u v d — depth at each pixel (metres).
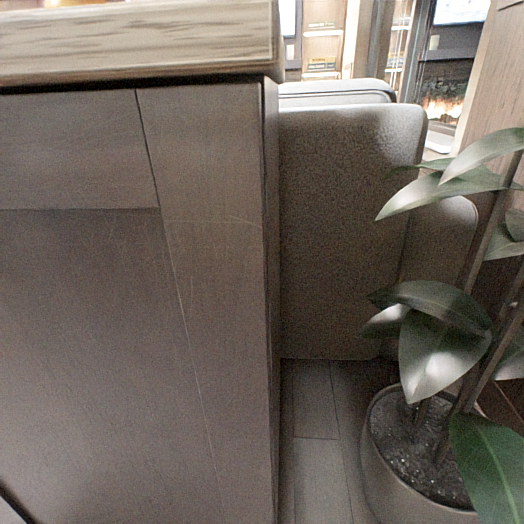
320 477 0.732
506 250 0.419
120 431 0.363
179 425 0.345
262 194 0.196
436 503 0.483
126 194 0.203
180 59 0.149
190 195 0.199
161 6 0.140
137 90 0.171
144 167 0.193
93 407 0.343
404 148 0.567
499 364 0.432
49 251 0.241
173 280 0.244
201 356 0.274
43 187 0.206
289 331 0.811
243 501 0.408
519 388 0.726
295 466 0.757
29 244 0.239
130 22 0.144
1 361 0.316
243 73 0.173
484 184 0.374
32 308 0.274
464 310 0.415
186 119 0.176
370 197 0.616
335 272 0.709
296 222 0.653
